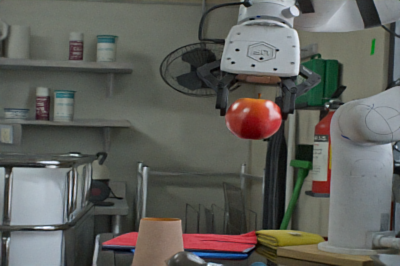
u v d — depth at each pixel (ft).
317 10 4.183
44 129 14.086
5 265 7.763
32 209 7.899
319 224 9.735
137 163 14.232
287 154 10.945
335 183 4.641
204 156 14.341
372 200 4.552
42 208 7.951
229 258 4.585
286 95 3.794
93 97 14.165
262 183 12.187
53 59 14.103
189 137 14.318
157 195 14.263
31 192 7.935
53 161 7.837
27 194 7.914
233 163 14.388
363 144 4.594
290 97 3.819
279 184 10.697
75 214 9.055
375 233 4.532
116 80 14.202
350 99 8.724
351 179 4.568
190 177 14.317
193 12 14.330
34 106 14.071
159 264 4.083
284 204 10.860
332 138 4.729
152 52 14.262
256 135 3.719
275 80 3.912
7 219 7.789
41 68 13.642
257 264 3.951
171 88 14.291
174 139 14.293
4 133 13.001
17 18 14.048
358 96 8.449
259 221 13.477
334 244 4.626
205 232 14.339
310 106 8.923
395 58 7.611
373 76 7.999
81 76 14.147
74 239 8.237
